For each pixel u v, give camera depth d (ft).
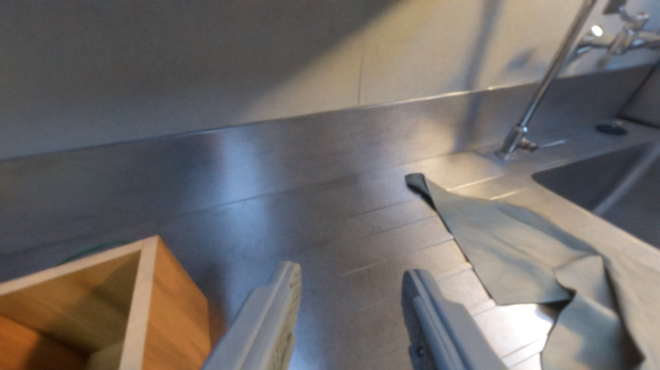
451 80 1.586
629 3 1.683
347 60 1.286
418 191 1.590
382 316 0.954
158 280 0.645
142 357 0.476
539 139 2.131
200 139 1.242
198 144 1.254
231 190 1.493
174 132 1.222
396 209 1.456
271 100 1.283
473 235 1.248
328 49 1.221
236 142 1.315
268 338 0.225
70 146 1.111
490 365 0.194
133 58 0.995
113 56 0.971
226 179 1.435
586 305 0.870
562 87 1.927
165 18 0.953
